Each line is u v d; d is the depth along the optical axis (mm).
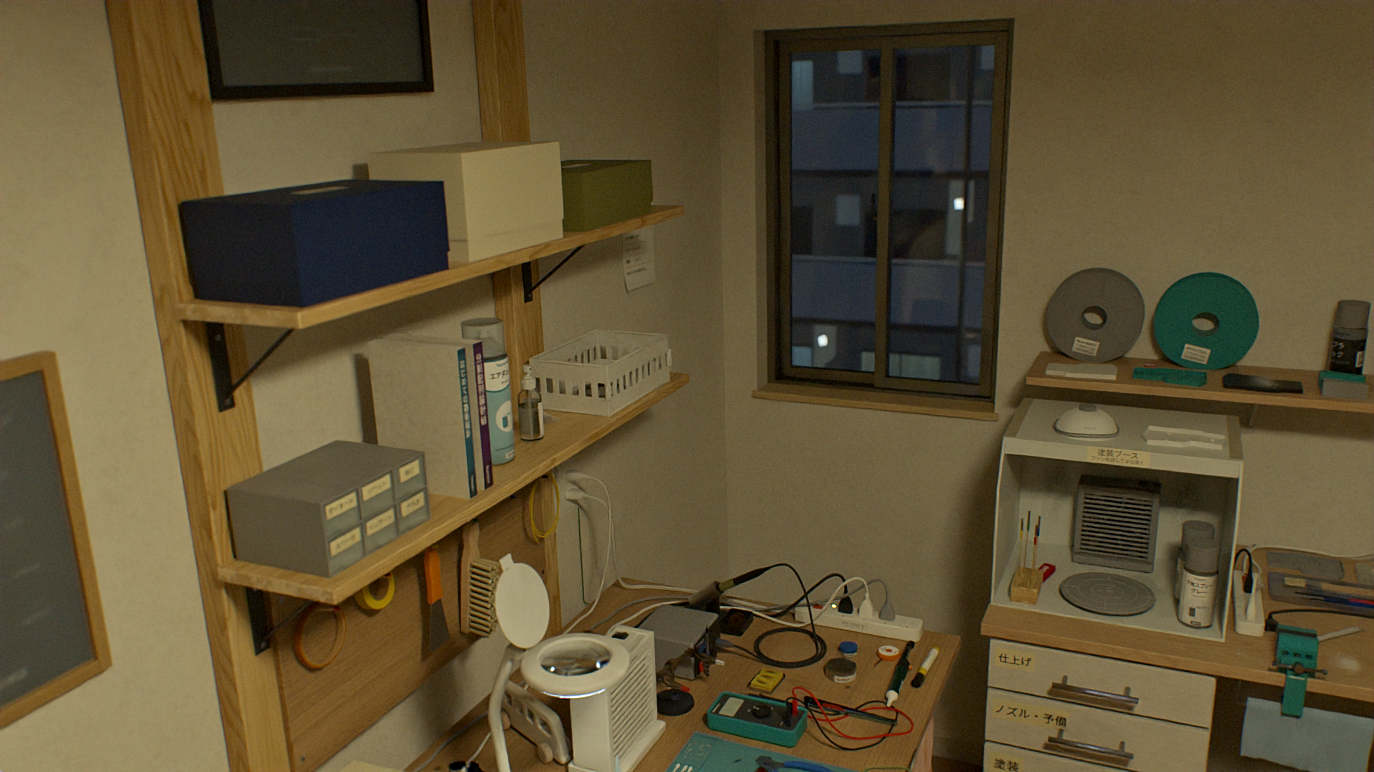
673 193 2483
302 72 1409
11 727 1131
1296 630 1934
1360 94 2141
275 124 1386
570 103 2038
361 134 1532
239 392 1318
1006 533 2278
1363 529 2340
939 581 2771
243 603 1354
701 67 2563
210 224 1195
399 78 1581
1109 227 2391
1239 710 2548
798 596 2950
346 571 1285
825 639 2026
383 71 1549
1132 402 2466
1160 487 2275
